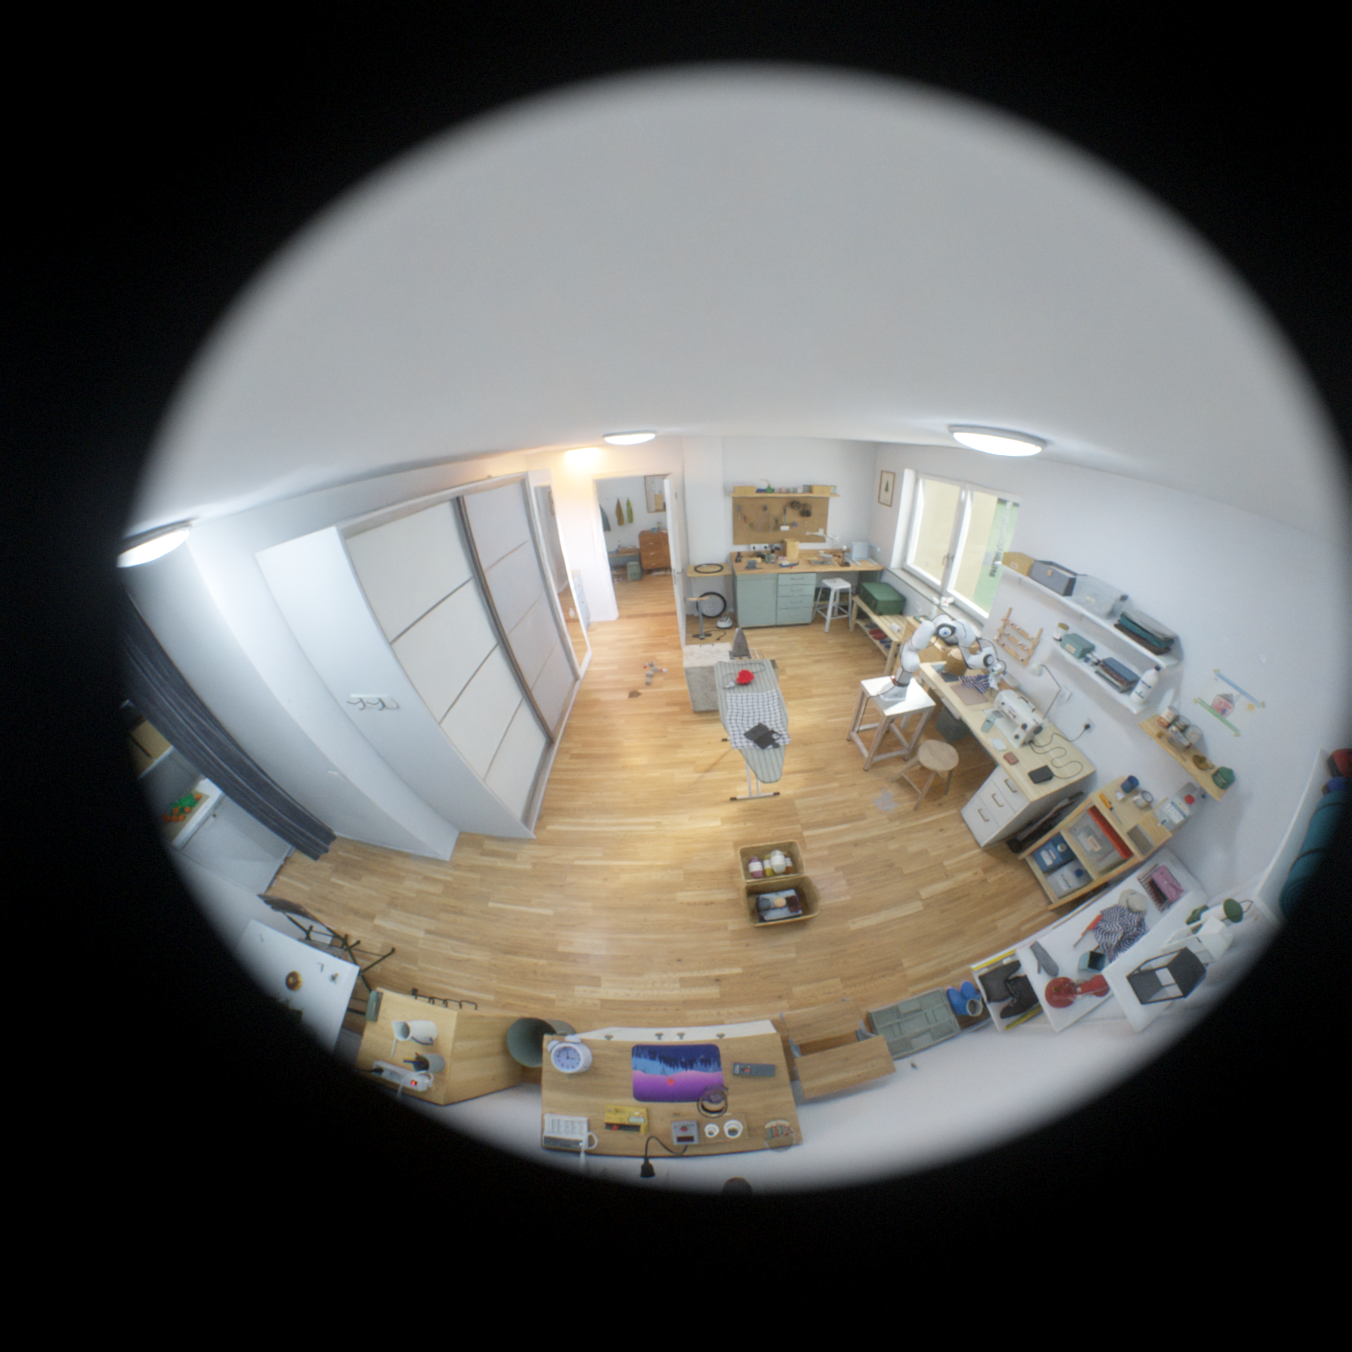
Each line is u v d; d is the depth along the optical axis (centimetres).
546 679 270.0
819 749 277.1
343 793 114.7
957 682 238.9
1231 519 70.1
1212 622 86.2
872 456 404.0
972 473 249.8
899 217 9.0
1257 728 60.5
